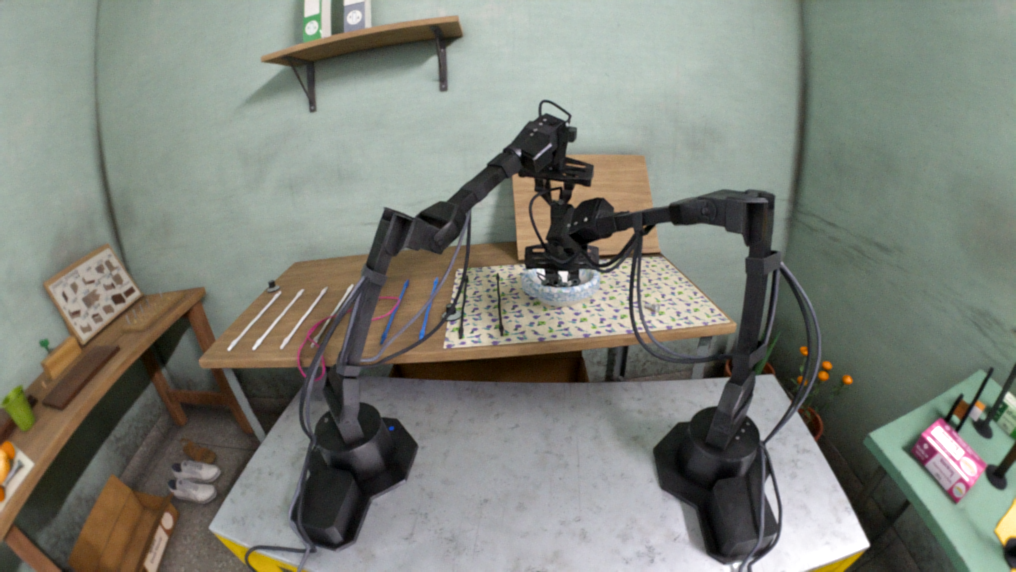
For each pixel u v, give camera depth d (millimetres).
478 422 711
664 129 1236
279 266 1301
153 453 1202
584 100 1172
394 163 1200
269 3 850
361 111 1103
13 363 430
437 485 576
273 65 966
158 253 1176
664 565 431
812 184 1270
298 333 825
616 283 1020
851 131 989
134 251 1142
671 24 1058
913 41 574
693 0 1014
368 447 555
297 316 902
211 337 1258
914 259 806
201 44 847
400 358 758
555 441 664
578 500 548
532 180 1192
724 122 1234
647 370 1709
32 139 449
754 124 1242
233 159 1087
